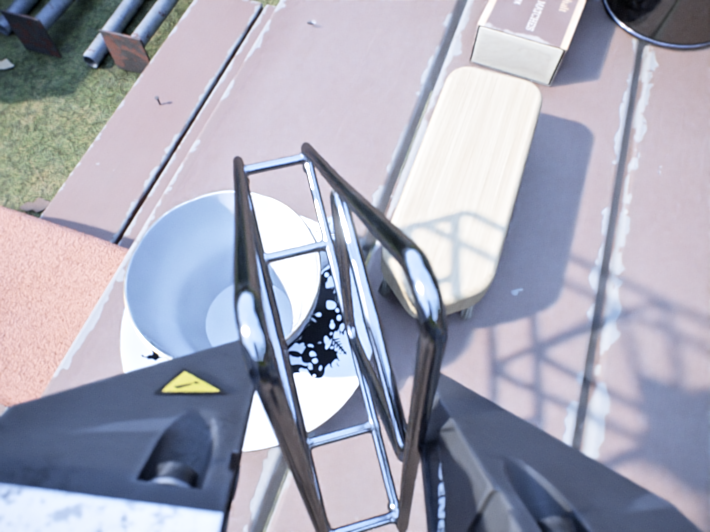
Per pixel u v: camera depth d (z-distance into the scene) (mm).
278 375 66
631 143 357
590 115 364
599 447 268
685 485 259
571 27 353
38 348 578
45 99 1369
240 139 360
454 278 256
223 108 372
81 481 57
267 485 264
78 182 716
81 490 56
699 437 269
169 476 61
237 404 84
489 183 280
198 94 782
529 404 279
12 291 599
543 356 290
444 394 108
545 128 360
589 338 296
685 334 293
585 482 82
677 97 369
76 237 603
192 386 86
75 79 1398
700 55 386
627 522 73
